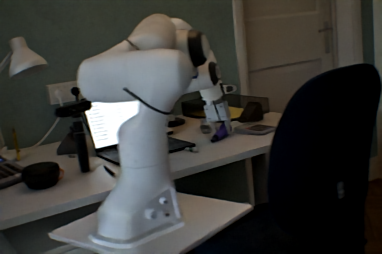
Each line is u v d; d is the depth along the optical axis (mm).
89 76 1076
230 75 2677
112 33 2289
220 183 2724
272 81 3058
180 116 2443
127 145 1091
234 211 1168
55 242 1434
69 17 2173
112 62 1069
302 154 1299
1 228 1283
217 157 1653
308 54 3190
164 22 1258
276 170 1293
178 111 2527
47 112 2168
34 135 2149
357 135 1413
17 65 1694
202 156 1685
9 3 2032
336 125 1322
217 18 2590
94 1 2225
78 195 1415
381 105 3330
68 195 1425
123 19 2310
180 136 2015
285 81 3115
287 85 3128
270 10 2989
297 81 3171
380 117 3356
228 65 2662
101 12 2249
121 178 1124
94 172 1630
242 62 2690
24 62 1694
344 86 1287
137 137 1080
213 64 1764
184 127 2179
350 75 1296
